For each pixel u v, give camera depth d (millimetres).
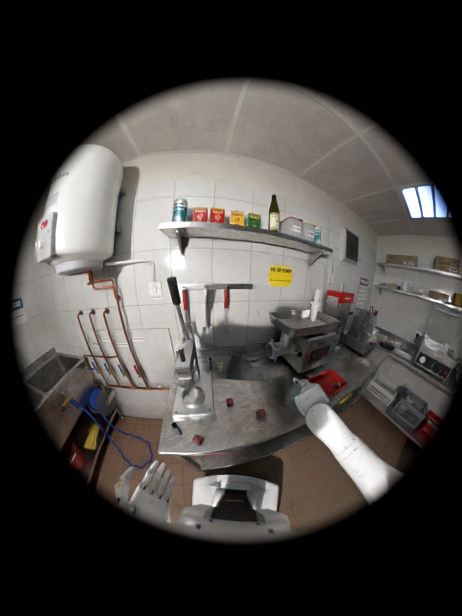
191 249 631
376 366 640
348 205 756
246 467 617
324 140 234
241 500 162
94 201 190
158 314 685
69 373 347
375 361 697
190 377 421
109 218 303
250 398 550
